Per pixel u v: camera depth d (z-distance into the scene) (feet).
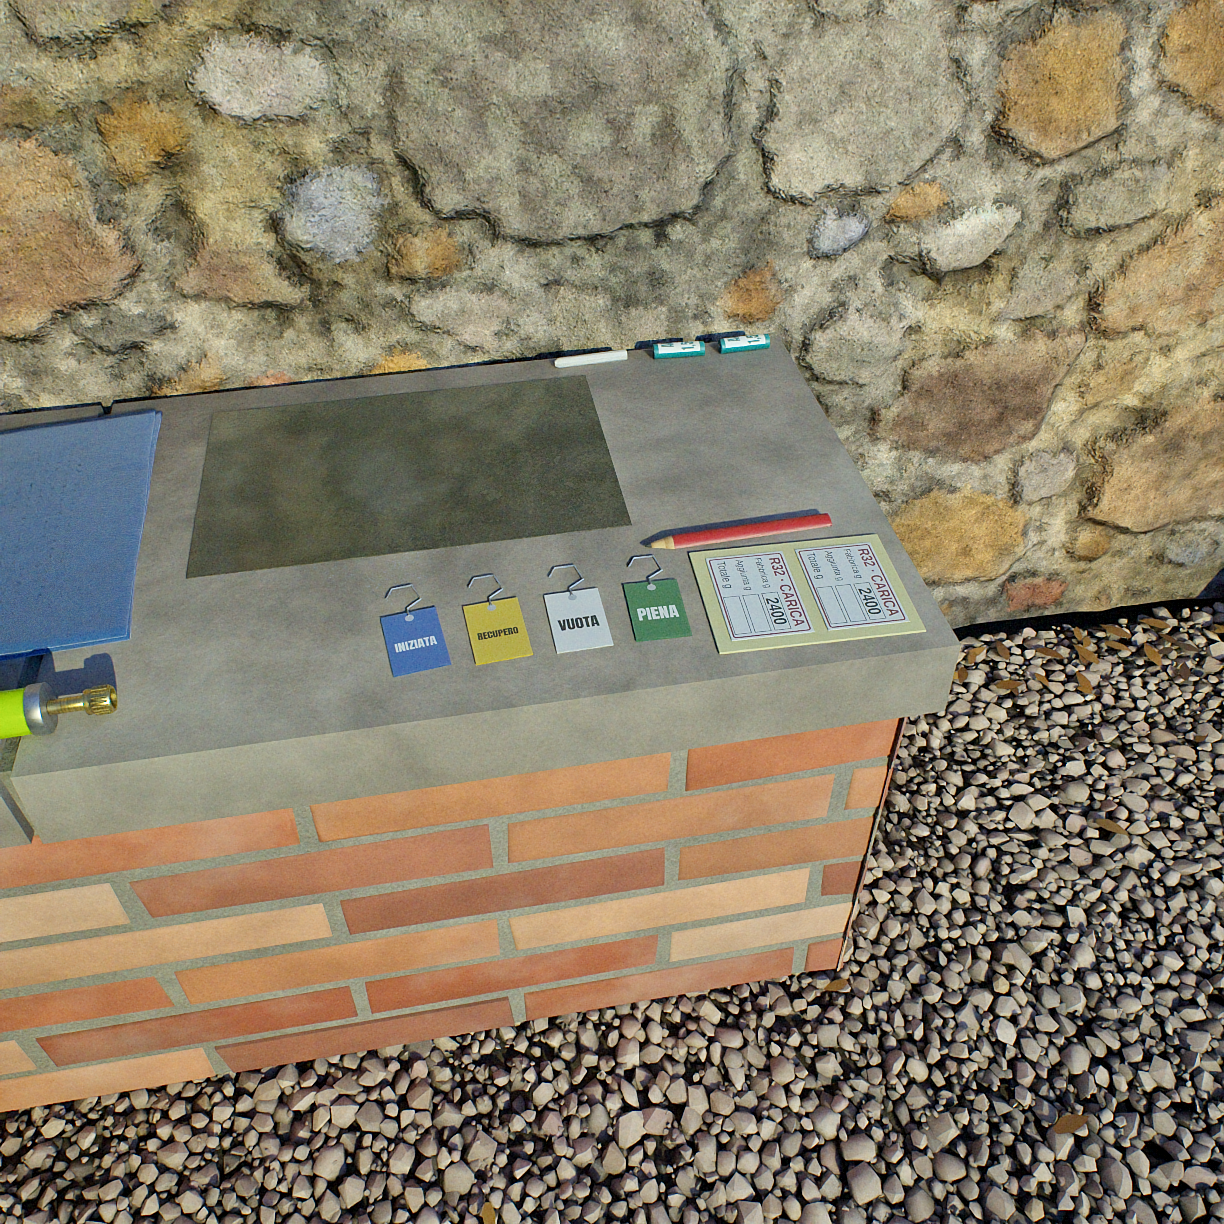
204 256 3.133
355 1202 3.108
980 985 3.621
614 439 3.122
